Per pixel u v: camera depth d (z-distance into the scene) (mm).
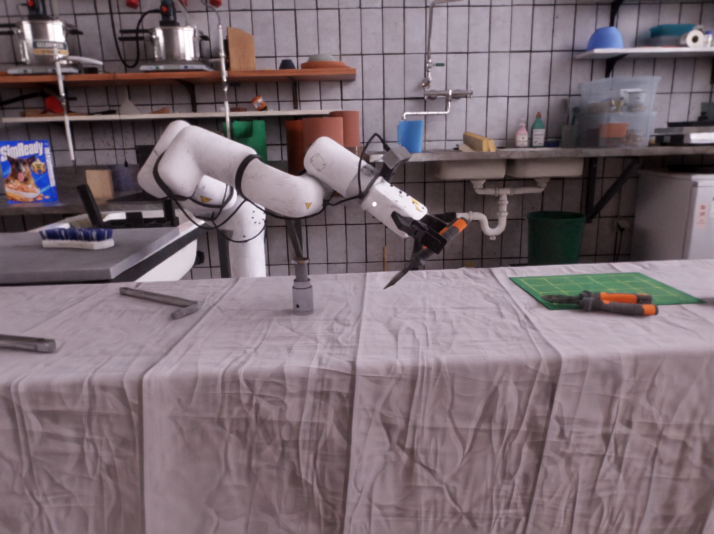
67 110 2901
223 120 3047
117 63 2951
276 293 1073
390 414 736
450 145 3122
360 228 3233
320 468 745
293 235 2853
